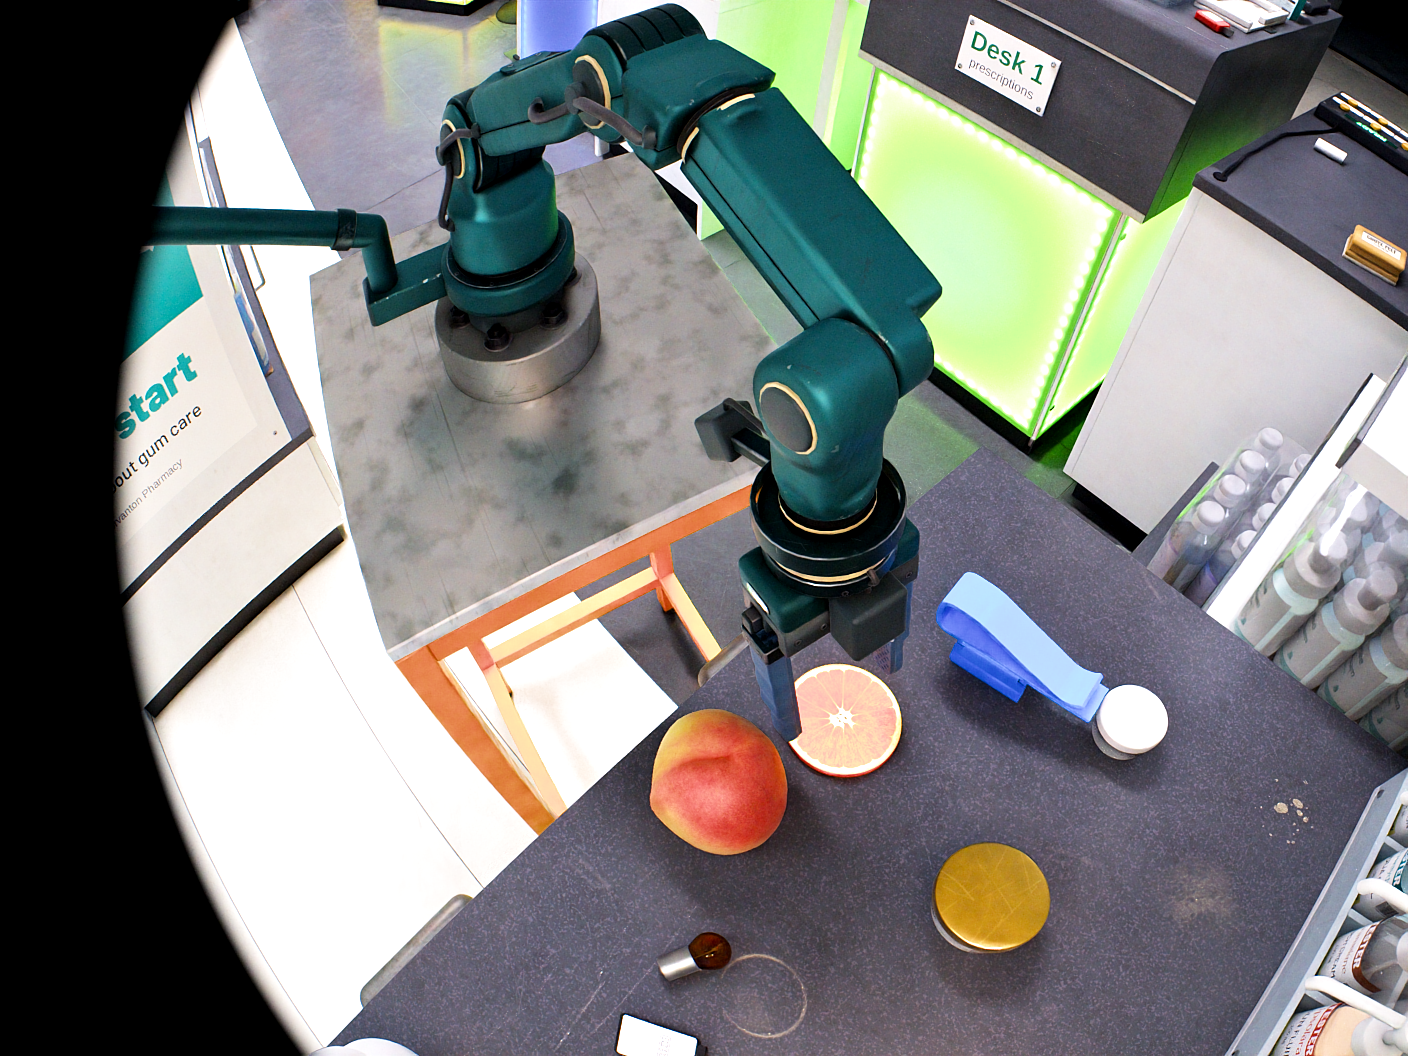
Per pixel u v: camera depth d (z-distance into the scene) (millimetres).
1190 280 1432
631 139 321
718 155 327
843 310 339
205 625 928
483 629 502
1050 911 501
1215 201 1325
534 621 1352
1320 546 701
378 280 480
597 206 735
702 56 340
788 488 355
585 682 1327
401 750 1103
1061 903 507
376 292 487
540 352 563
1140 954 499
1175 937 512
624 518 560
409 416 536
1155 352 1554
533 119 345
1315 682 776
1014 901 457
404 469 510
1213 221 1347
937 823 516
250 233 349
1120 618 653
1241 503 1278
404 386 548
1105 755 581
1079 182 1468
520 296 531
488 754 596
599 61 320
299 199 1679
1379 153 1593
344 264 589
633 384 629
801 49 1896
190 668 921
